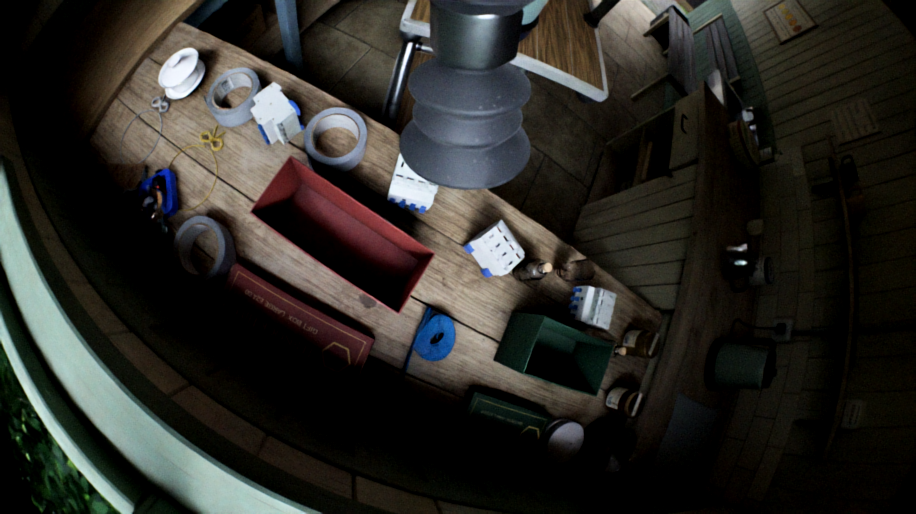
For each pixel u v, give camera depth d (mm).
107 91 314
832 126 702
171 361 254
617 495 598
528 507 401
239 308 405
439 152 50
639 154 1429
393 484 328
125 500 80
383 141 552
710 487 699
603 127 1934
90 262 234
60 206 212
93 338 137
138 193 350
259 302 419
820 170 773
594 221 1461
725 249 841
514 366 495
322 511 192
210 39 433
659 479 665
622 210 1290
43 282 93
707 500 650
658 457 667
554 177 1720
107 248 320
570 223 1717
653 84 1872
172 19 386
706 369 762
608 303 578
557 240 652
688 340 748
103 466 84
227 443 197
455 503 349
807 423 487
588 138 1863
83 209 293
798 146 916
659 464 668
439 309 550
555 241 650
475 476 485
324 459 305
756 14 1327
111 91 321
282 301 433
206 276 380
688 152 1025
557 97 1824
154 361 229
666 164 1498
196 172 420
